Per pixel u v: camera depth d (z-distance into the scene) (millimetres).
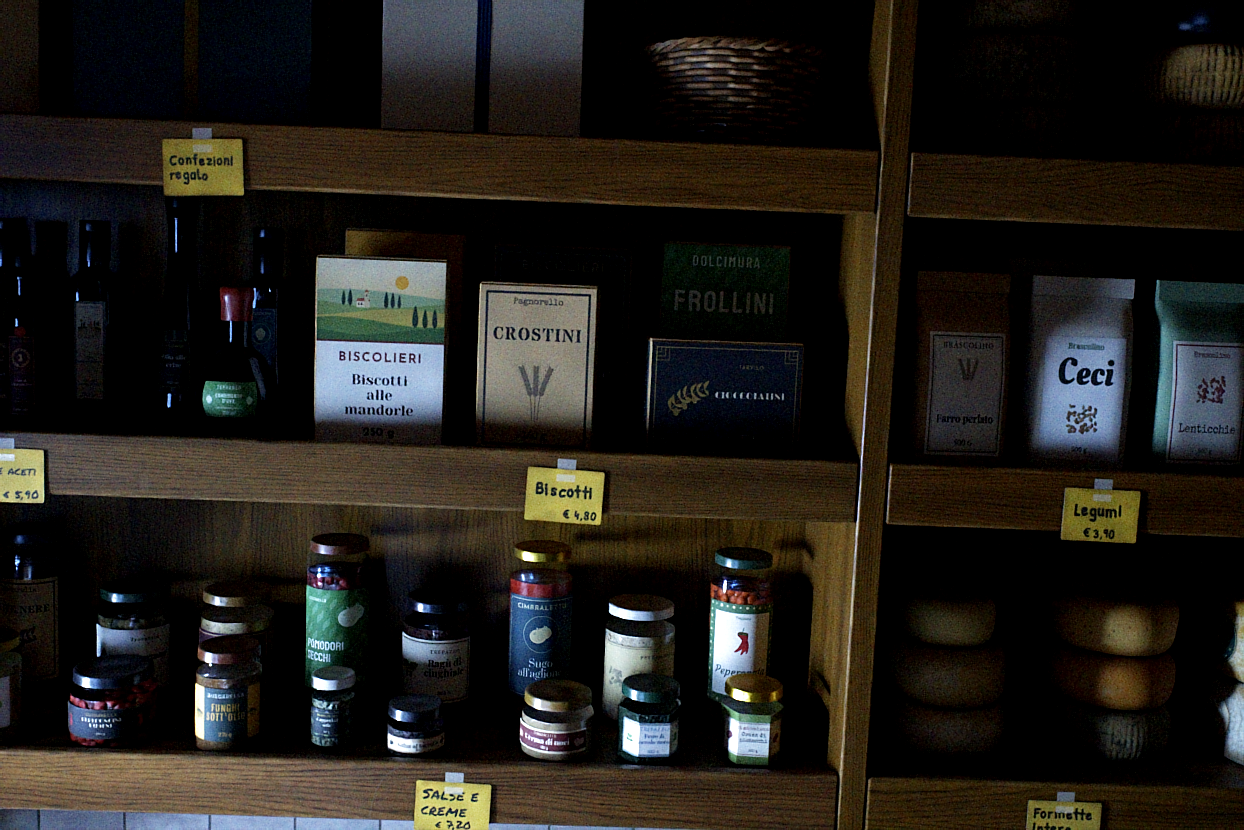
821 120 1374
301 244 1379
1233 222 1157
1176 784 1226
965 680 1260
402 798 1206
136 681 1241
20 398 1216
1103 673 1284
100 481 1165
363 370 1202
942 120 1245
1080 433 1219
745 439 1232
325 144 1134
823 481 1178
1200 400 1216
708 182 1144
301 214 1375
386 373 1204
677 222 1384
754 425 1232
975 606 1281
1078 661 1302
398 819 1209
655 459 1173
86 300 1306
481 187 1141
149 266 1378
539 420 1216
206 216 1373
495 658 1437
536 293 1203
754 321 1313
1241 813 1224
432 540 1420
